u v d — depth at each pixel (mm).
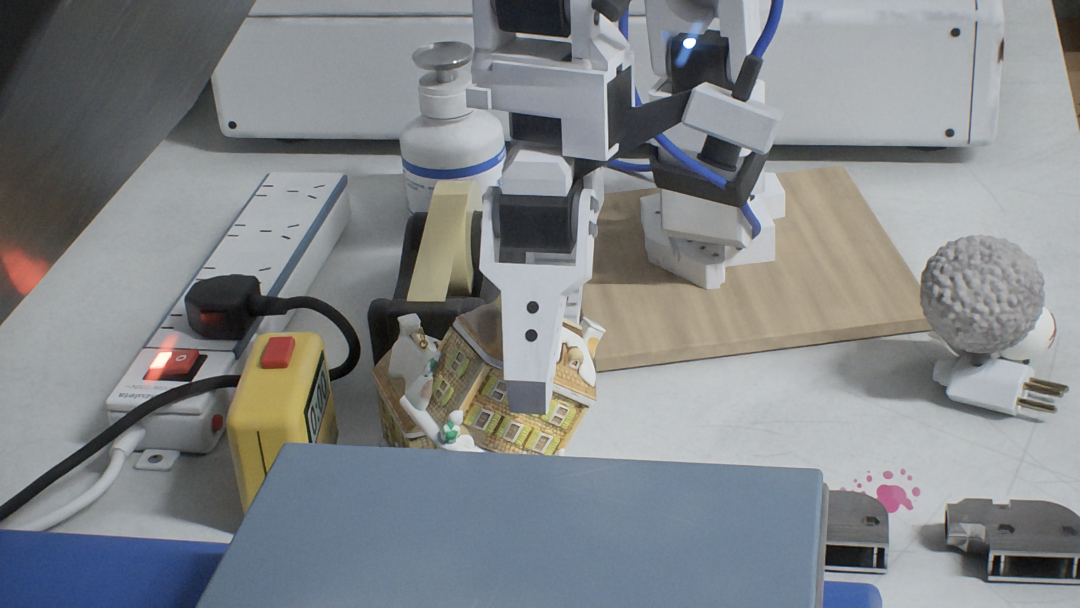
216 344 840
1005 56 1158
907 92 995
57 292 962
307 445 604
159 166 1102
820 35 987
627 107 665
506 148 1087
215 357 829
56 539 674
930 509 732
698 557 534
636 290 895
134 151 464
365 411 832
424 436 739
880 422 791
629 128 660
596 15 643
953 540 700
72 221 431
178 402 796
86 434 832
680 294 888
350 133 1080
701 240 884
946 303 763
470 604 522
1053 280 893
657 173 856
